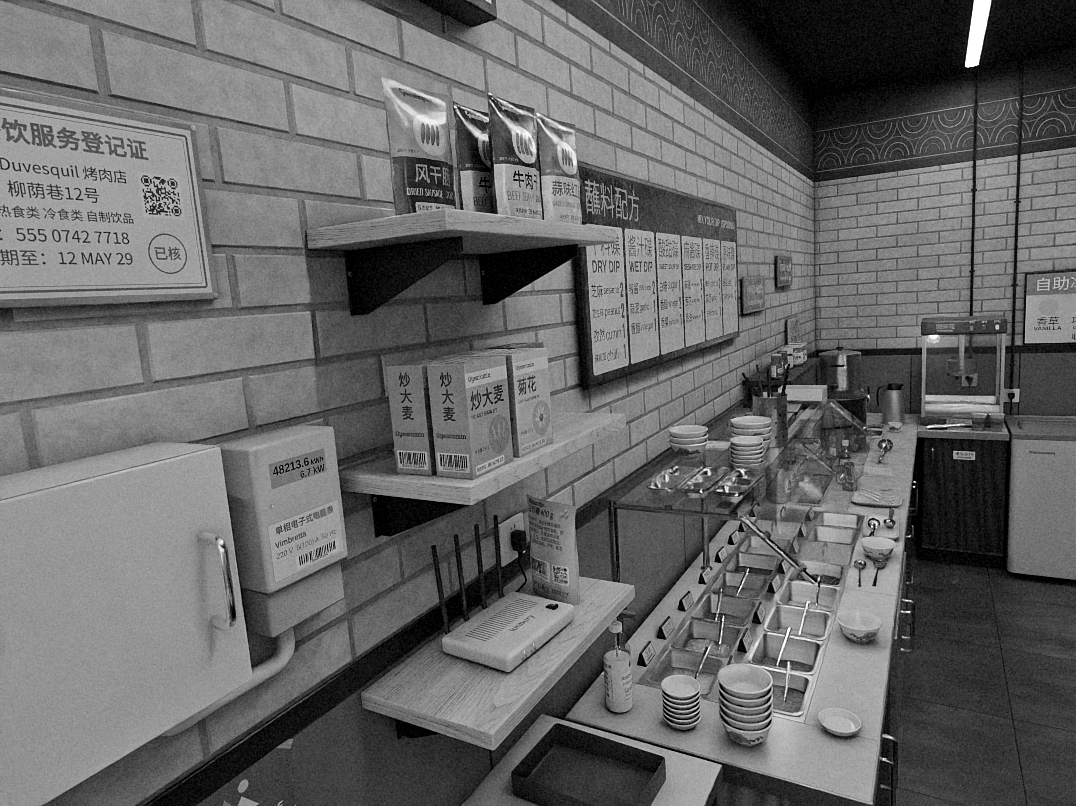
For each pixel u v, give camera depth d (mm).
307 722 934
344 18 980
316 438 867
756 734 1393
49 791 568
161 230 741
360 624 1024
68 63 671
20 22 635
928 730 2707
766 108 3374
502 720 932
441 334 1182
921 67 4078
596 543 1740
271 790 887
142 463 640
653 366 1998
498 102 972
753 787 1359
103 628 603
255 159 856
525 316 1423
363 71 1014
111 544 608
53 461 664
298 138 916
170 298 751
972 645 3290
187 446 711
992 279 4279
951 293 4400
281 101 889
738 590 2206
